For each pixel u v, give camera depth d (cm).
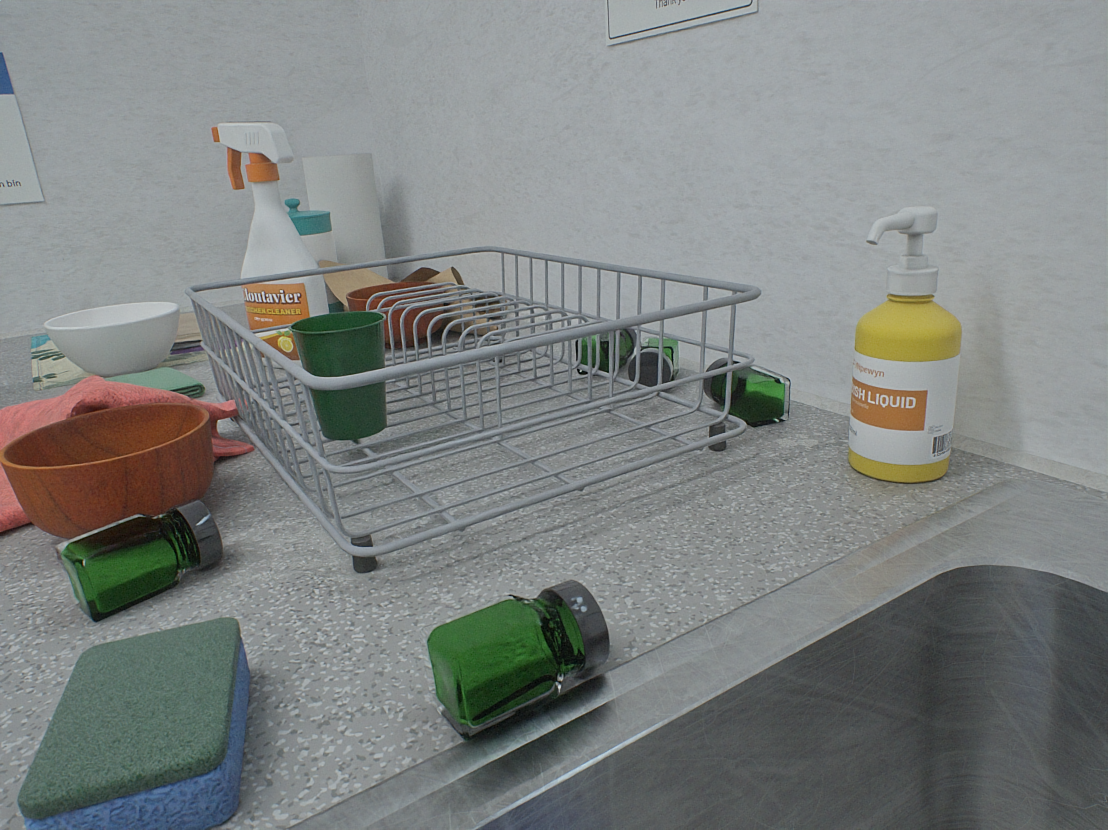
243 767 31.7
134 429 57.4
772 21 64.1
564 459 60.0
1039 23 48.1
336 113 137.2
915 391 50.2
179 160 126.0
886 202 59.1
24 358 104.5
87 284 123.2
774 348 71.8
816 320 67.1
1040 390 52.8
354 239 128.3
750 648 36.5
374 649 38.6
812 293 66.8
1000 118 51.1
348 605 42.5
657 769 32.8
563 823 30.5
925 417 50.7
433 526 50.7
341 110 137.5
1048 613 42.1
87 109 118.0
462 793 29.4
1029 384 53.3
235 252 133.6
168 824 28.3
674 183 78.1
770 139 66.9
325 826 28.2
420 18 116.2
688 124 74.7
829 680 38.3
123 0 117.4
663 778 33.1
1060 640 41.9
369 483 58.0
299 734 33.3
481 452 62.5
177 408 57.0
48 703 36.4
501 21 98.0
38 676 38.4
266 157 85.4
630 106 81.1
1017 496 49.2
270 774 31.3
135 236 125.1
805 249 66.4
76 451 55.5
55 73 115.1
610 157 85.7
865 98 58.7
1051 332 51.4
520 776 30.0
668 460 58.6
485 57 103.1
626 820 32.3
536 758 30.8
